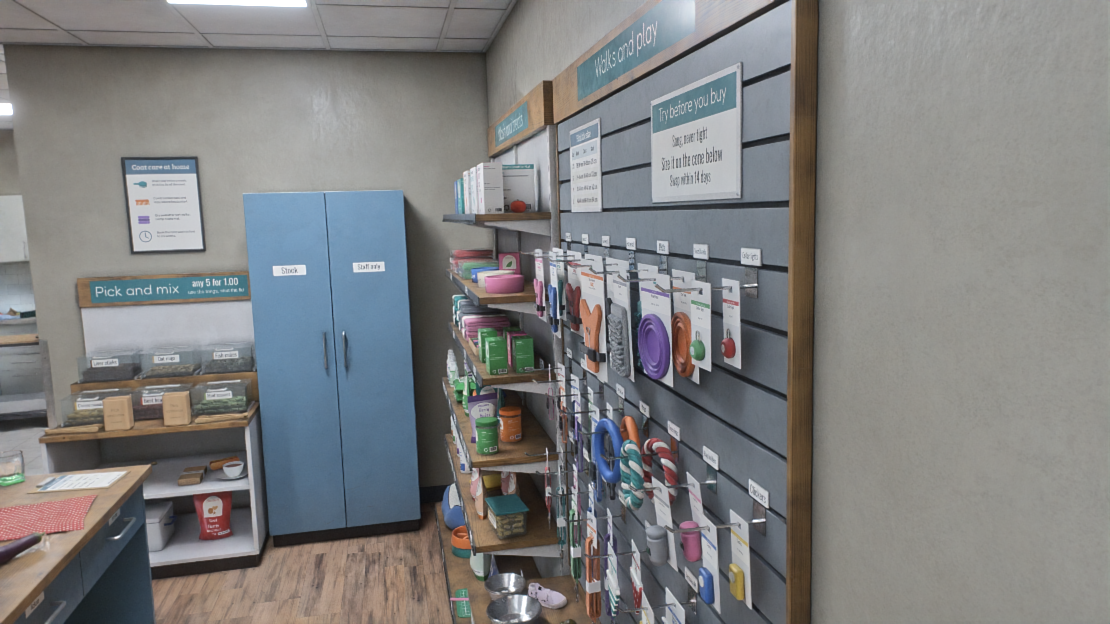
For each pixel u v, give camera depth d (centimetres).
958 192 86.3
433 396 468.7
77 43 405.3
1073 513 74.1
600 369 189.6
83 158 414.3
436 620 337.2
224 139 427.5
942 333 90.0
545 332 299.8
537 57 306.9
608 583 192.4
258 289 396.4
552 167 268.8
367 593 363.3
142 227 423.0
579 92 228.3
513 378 274.9
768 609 130.0
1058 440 75.2
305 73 432.1
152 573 384.8
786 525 121.2
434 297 461.8
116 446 432.2
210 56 421.2
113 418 369.7
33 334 708.4
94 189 417.1
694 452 159.6
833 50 108.2
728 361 131.4
